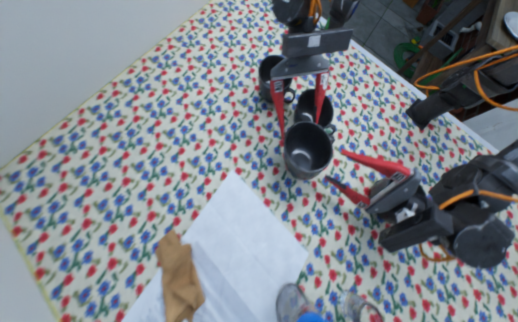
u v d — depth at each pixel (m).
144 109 0.468
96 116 0.451
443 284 0.392
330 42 0.243
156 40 0.536
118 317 0.327
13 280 0.308
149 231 0.377
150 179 0.412
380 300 0.371
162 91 0.491
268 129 0.480
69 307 0.325
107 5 0.396
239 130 0.472
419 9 2.243
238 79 0.526
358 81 0.564
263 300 0.354
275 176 0.439
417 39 1.990
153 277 0.351
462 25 1.922
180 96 0.491
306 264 0.382
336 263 0.387
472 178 0.254
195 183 0.417
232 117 0.483
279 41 0.592
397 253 0.405
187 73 0.518
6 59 0.318
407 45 1.986
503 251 0.212
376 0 2.229
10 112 0.357
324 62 0.312
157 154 0.432
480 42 0.871
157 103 0.477
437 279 0.394
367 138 0.498
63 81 0.402
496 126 0.806
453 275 0.400
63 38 0.365
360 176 0.459
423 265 0.401
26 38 0.324
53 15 0.337
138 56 0.516
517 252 0.429
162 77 0.506
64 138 0.426
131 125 0.451
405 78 1.840
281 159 0.455
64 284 0.336
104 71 0.462
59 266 0.344
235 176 0.431
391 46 1.973
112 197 0.392
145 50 0.524
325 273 0.379
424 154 0.497
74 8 0.355
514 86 0.351
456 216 0.245
